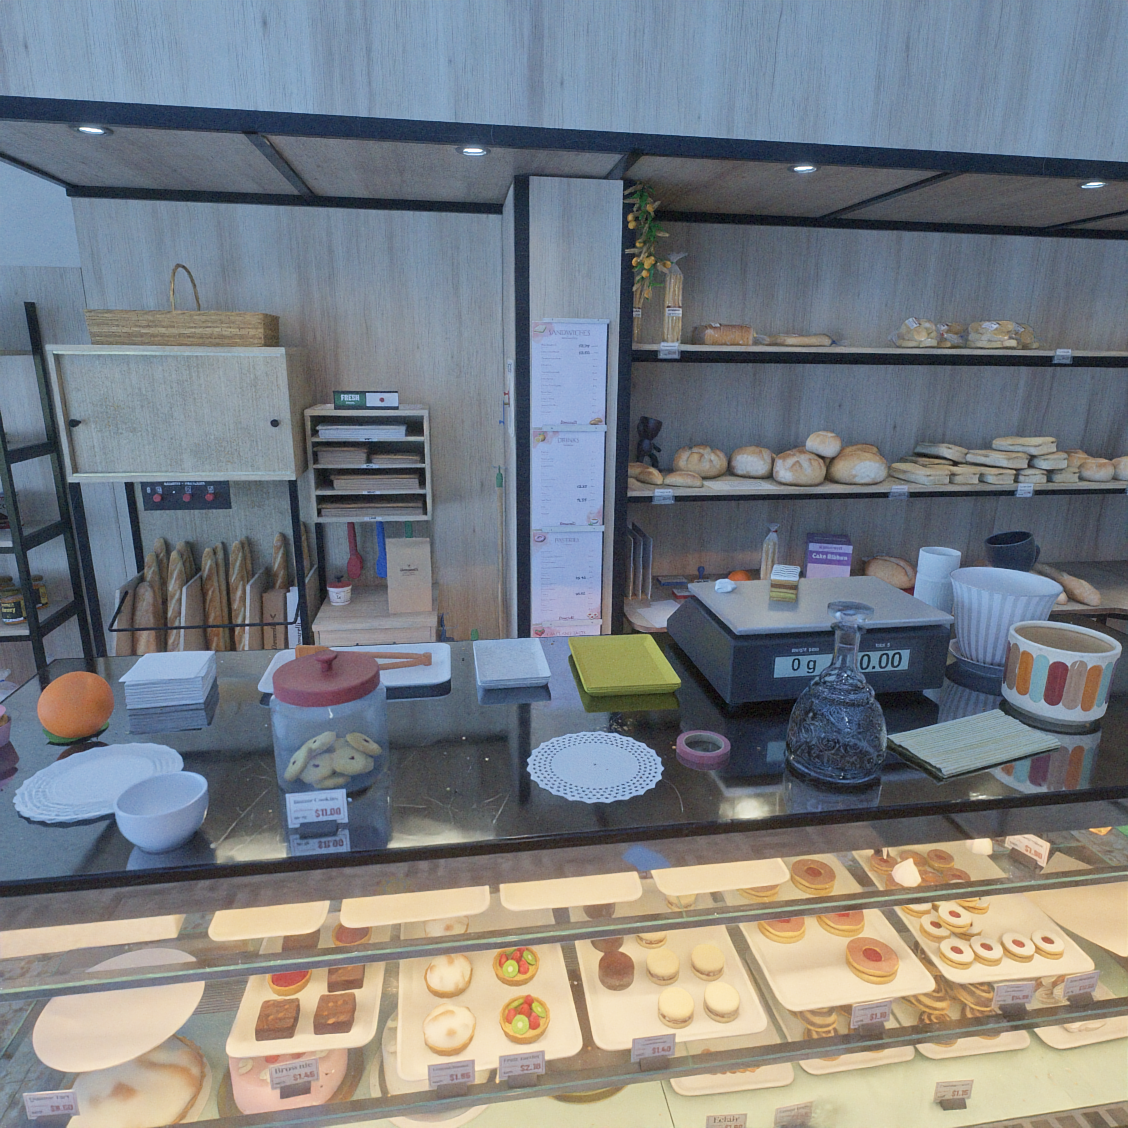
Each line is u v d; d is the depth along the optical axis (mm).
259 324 2518
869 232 3104
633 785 1063
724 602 1362
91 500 2909
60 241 2685
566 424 2522
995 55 2118
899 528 3480
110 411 2455
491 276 2922
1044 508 3571
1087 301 3332
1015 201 2667
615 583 2714
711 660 1346
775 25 2011
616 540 2672
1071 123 2201
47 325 2732
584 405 2514
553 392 2487
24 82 1790
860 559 3490
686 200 2727
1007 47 2118
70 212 2667
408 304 2902
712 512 3317
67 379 2411
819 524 3412
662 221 2959
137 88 1828
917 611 1328
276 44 1849
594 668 1426
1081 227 3179
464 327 2955
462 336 2963
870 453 2878
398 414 2712
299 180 2430
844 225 3051
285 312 2842
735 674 1265
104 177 2481
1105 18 2138
